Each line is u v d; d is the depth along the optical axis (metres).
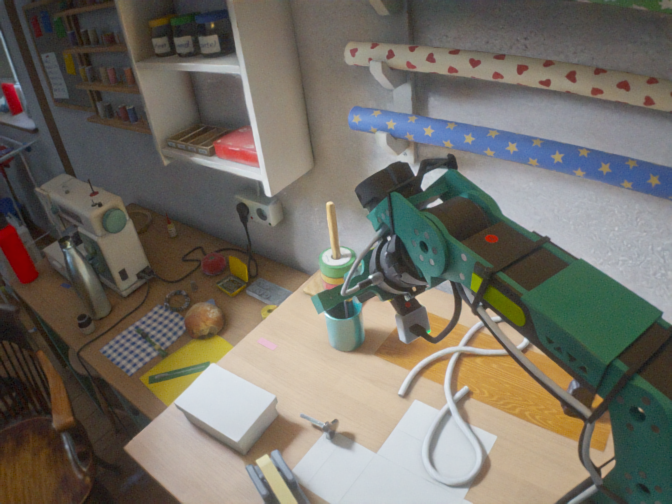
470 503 0.627
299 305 1.033
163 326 1.188
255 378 0.881
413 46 0.700
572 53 0.609
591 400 0.687
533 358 0.825
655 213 0.646
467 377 0.817
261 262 1.361
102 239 1.187
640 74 0.561
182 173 1.457
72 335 1.196
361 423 0.773
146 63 1.010
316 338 0.947
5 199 3.272
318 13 0.843
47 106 1.901
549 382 0.288
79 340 1.177
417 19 0.733
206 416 0.756
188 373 1.048
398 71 0.761
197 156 1.094
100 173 1.885
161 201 1.653
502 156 0.691
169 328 1.179
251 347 0.948
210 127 1.190
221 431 0.729
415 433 0.741
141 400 0.997
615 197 0.679
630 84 0.517
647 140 0.601
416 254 0.408
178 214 1.621
